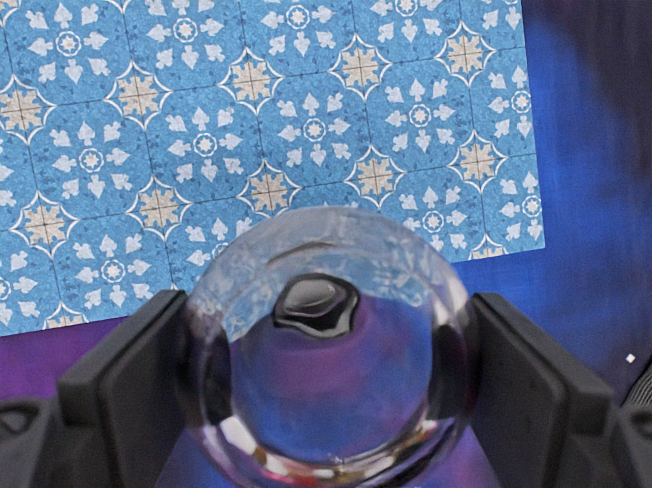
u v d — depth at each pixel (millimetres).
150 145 196
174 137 197
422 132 206
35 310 197
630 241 224
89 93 192
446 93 206
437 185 209
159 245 200
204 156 198
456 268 217
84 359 60
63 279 197
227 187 200
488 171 211
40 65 189
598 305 225
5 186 192
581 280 223
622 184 221
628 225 223
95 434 56
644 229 224
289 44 198
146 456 68
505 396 71
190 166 198
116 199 197
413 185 208
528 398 63
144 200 198
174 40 193
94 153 194
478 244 213
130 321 73
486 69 207
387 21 201
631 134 219
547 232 219
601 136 218
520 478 65
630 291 226
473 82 206
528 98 209
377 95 203
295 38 198
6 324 197
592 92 215
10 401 54
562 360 61
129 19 191
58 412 59
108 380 57
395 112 204
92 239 197
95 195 196
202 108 197
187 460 213
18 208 193
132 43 192
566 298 223
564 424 56
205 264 202
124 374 61
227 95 197
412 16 201
